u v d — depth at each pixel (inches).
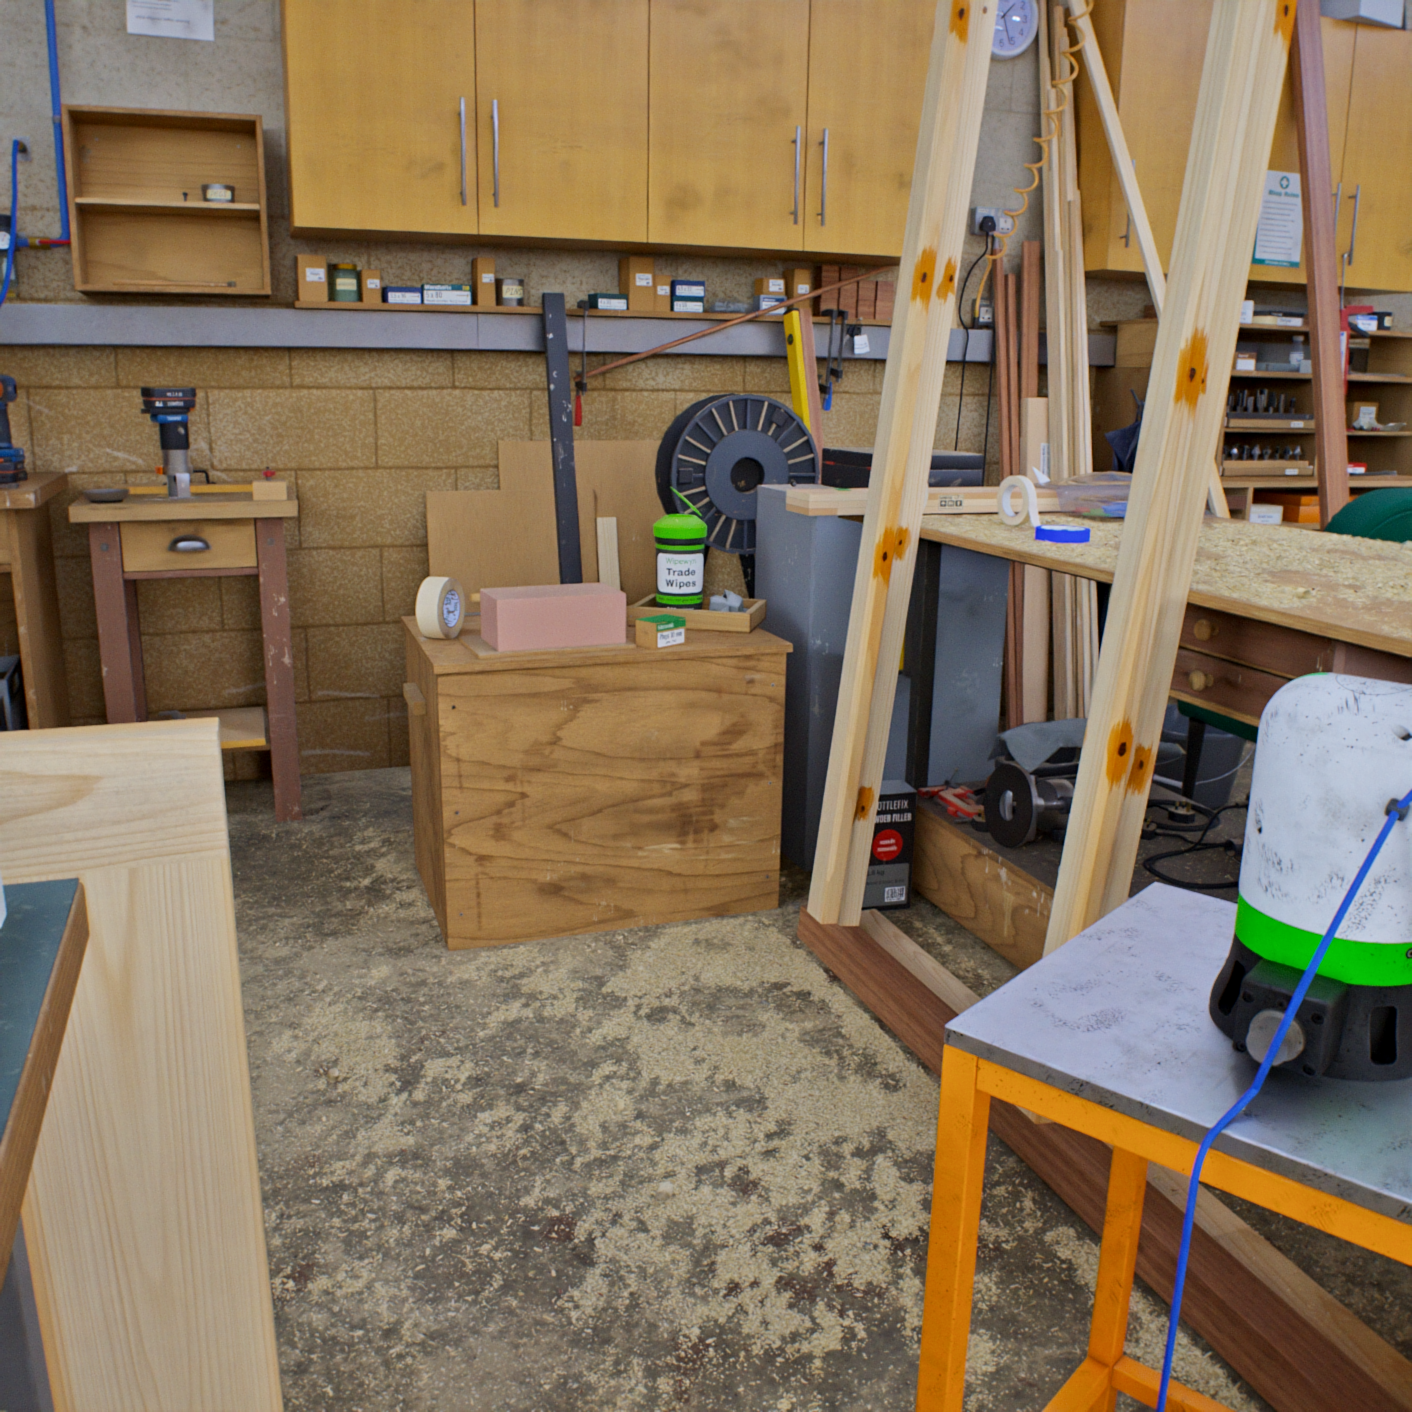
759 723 107.81
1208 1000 36.71
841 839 100.81
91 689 138.02
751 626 110.92
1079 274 158.09
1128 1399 57.69
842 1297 64.37
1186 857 99.91
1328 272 157.22
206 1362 43.36
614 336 144.54
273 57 129.43
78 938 28.01
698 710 105.60
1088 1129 32.76
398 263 138.48
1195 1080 32.40
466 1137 77.65
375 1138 77.29
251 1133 41.96
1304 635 72.15
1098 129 153.59
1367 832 31.11
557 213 130.86
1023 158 160.67
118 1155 40.59
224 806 39.65
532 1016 92.76
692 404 139.57
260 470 138.71
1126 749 70.05
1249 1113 30.90
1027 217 162.81
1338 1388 54.25
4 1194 18.72
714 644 105.80
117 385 131.83
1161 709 70.86
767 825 110.41
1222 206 64.00
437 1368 59.10
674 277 149.20
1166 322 66.55
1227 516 149.96
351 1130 78.14
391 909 110.98
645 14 129.03
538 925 105.28
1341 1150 29.35
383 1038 89.27
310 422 139.30
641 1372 59.11
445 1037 89.60
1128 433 161.58
